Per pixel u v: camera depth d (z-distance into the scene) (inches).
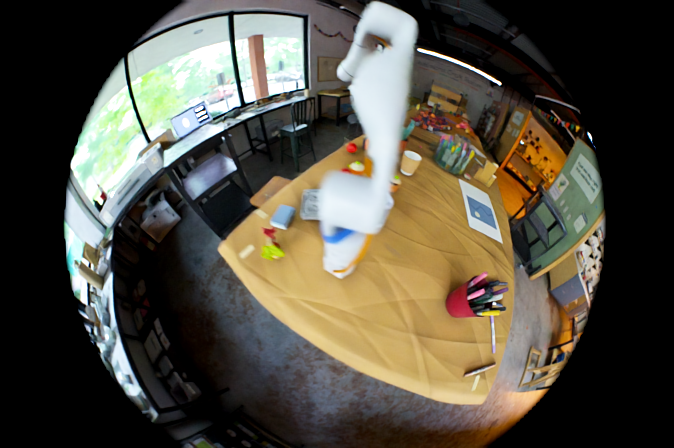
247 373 30.98
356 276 18.53
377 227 9.33
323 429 20.53
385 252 20.50
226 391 23.56
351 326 15.04
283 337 40.25
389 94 6.56
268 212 23.95
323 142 110.65
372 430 19.67
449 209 25.86
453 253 20.36
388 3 42.55
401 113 7.28
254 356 35.13
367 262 19.63
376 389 30.33
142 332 19.49
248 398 25.02
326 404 27.24
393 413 23.64
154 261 45.49
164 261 49.38
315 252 20.27
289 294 16.92
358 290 17.51
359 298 16.94
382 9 3.63
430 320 14.95
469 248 20.84
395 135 7.56
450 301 15.02
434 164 35.43
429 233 22.48
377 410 25.18
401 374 11.38
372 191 8.46
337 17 59.83
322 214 9.56
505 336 11.00
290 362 35.54
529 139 80.34
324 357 37.28
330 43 82.20
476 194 29.62
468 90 179.61
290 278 18.07
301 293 17.08
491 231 23.01
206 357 30.73
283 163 92.80
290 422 21.46
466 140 39.85
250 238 21.05
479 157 45.52
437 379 10.17
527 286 43.19
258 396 26.35
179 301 40.62
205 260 53.09
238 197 64.23
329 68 103.43
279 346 38.34
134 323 19.54
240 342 37.17
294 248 20.48
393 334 14.35
